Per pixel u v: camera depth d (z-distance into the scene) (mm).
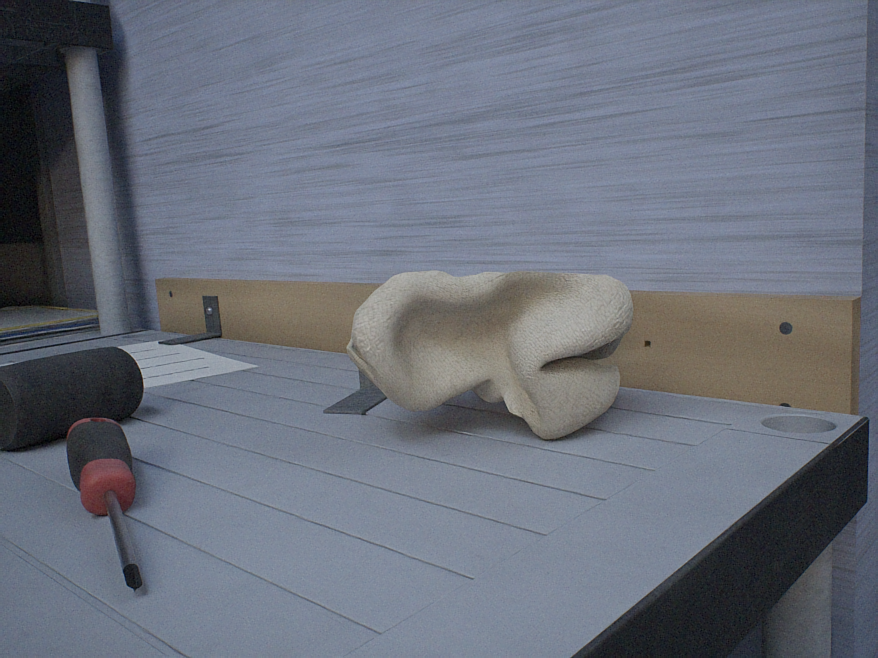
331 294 834
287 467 461
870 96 494
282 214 902
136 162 1111
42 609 306
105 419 476
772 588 375
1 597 319
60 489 448
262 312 925
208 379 731
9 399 512
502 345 497
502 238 693
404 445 489
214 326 997
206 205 1006
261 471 456
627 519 356
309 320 867
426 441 494
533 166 660
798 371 520
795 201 523
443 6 698
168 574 330
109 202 1073
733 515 353
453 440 493
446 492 404
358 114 792
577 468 428
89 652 273
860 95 488
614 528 348
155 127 1061
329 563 331
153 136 1068
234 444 515
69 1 1007
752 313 535
